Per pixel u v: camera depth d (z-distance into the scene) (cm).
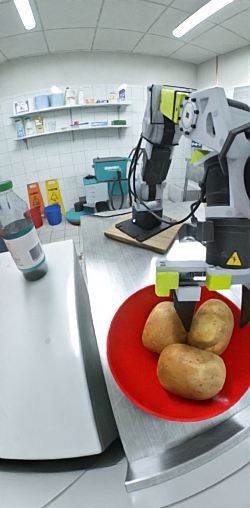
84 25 94.4
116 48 151.6
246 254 14.1
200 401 15.0
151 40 131.4
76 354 25.4
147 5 68.9
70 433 14.8
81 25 93.6
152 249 47.6
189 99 12.8
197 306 27.3
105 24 96.9
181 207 73.9
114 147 250.7
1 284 38.2
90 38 121.3
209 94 10.1
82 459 18.6
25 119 177.3
